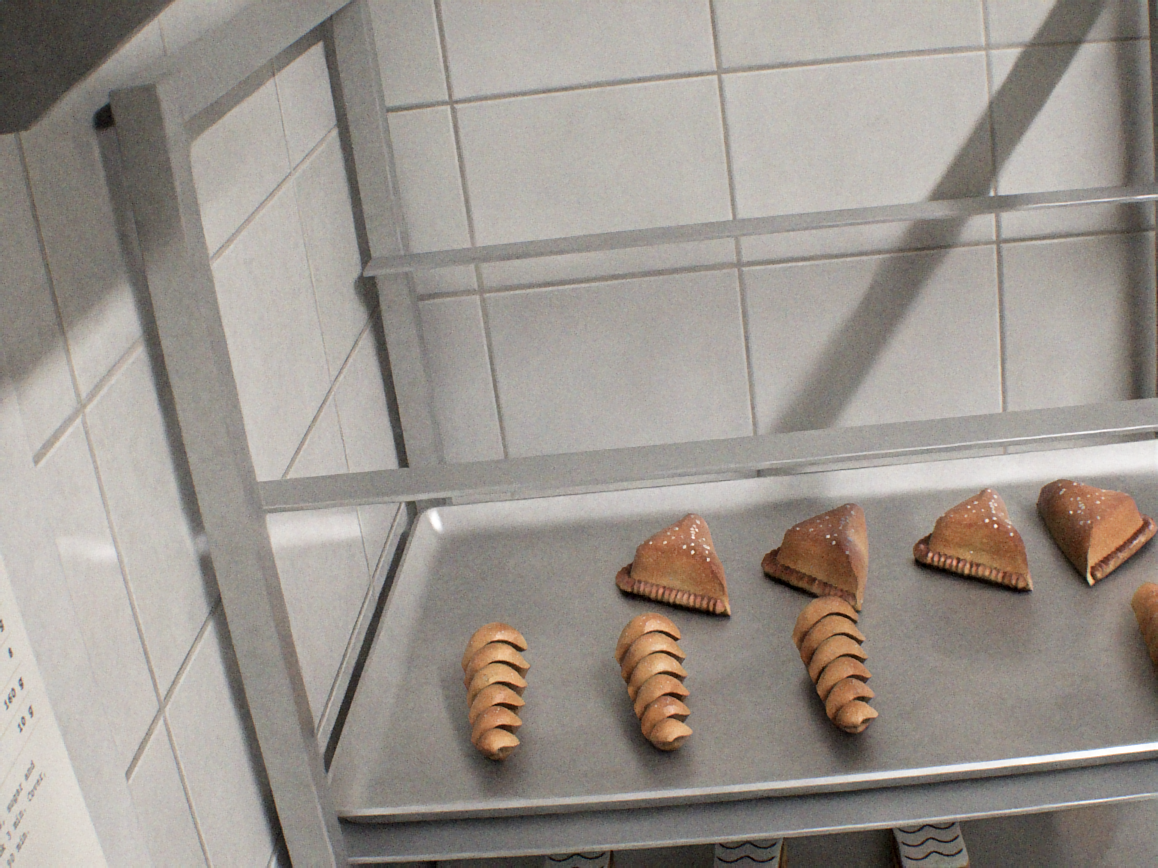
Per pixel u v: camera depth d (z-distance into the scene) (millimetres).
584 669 1039
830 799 876
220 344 752
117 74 734
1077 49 1139
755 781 866
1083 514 1072
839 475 1215
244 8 949
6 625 537
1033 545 1107
